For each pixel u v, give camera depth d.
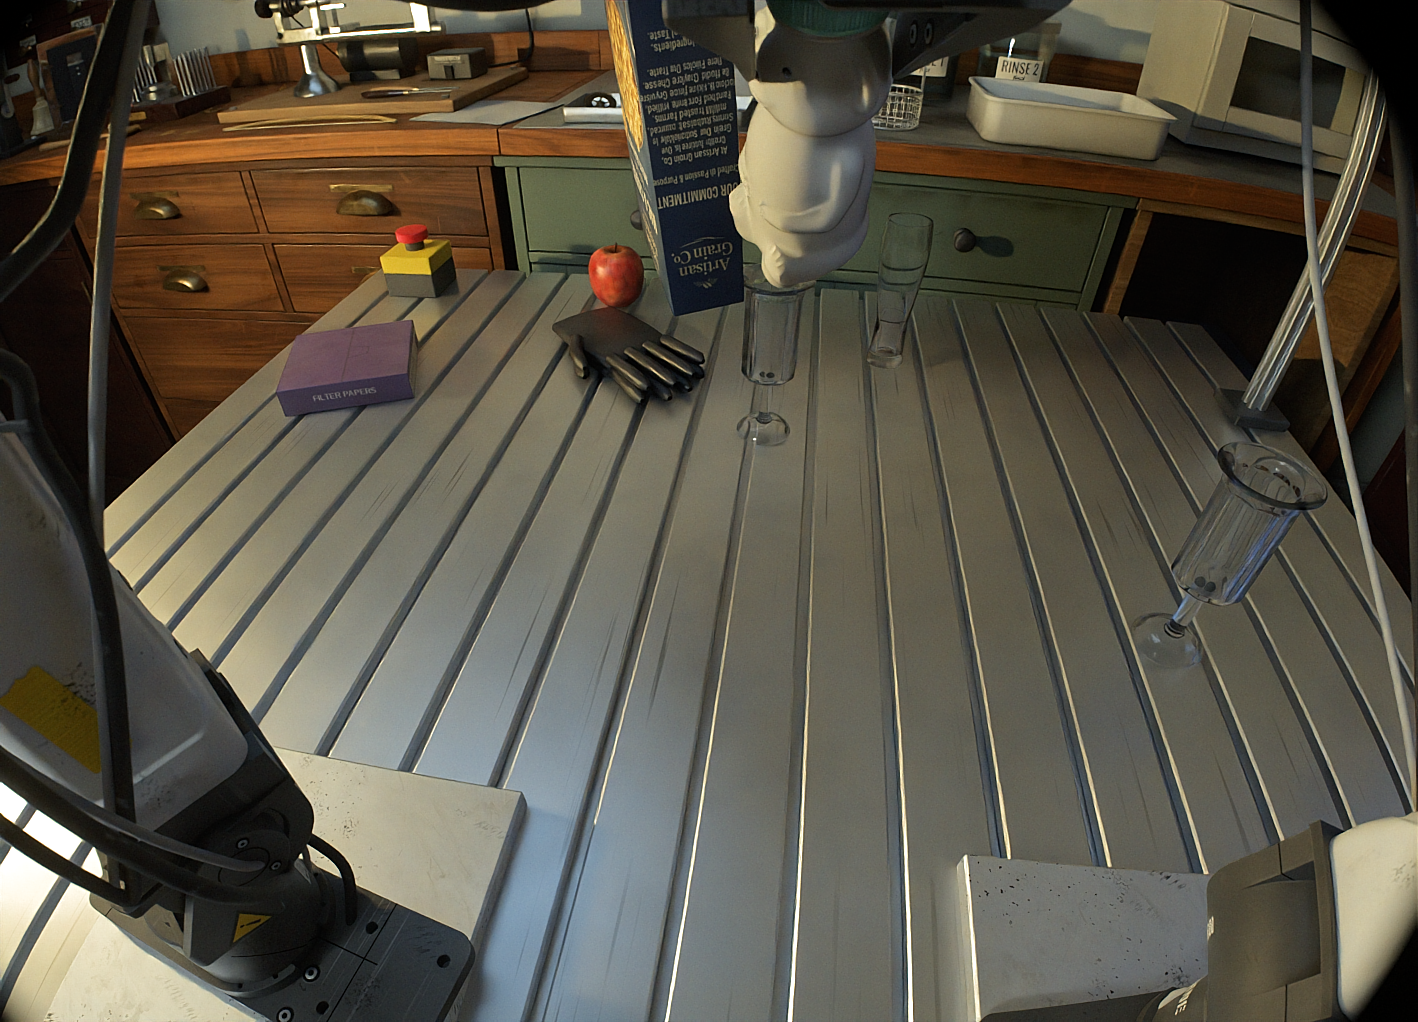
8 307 1.292
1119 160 0.819
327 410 0.714
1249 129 0.858
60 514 0.176
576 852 0.390
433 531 0.573
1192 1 0.858
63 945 0.325
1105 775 0.406
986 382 0.748
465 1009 0.318
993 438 0.679
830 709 0.445
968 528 0.573
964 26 0.170
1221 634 0.485
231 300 1.191
